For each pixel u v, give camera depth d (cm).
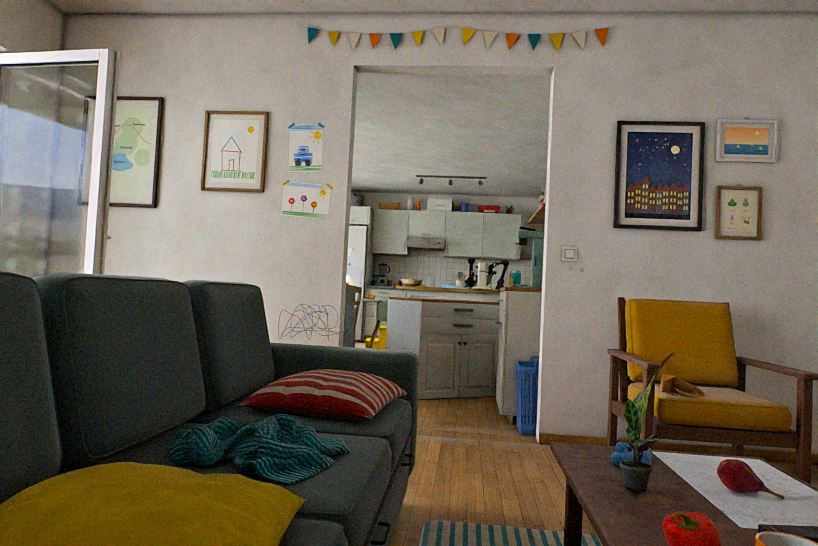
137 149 354.0
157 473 79.9
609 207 323.9
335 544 88.3
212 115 350.0
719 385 285.0
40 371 97.3
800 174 314.1
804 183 313.7
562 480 258.9
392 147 659.0
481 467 272.4
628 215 321.8
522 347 367.9
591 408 320.4
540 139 595.3
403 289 710.6
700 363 287.2
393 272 946.8
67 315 108.5
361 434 156.2
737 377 284.3
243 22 351.2
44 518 64.9
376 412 166.4
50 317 107.4
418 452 292.6
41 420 95.6
